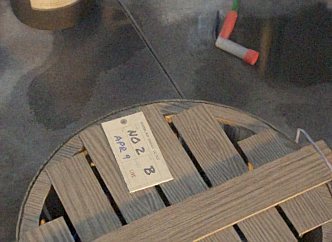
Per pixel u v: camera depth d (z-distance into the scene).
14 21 2.603
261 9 2.625
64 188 1.225
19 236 1.189
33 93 2.437
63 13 2.525
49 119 2.381
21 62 2.506
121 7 2.638
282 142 1.269
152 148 1.263
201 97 2.423
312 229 1.292
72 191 1.222
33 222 1.195
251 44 2.537
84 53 2.525
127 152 1.259
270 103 2.408
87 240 1.175
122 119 1.295
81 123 2.372
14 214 2.201
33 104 2.413
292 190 1.215
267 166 1.239
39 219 1.201
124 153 1.258
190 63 2.498
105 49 2.533
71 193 1.220
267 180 1.225
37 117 2.386
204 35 2.563
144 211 1.201
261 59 2.502
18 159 2.302
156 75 2.472
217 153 1.259
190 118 1.297
